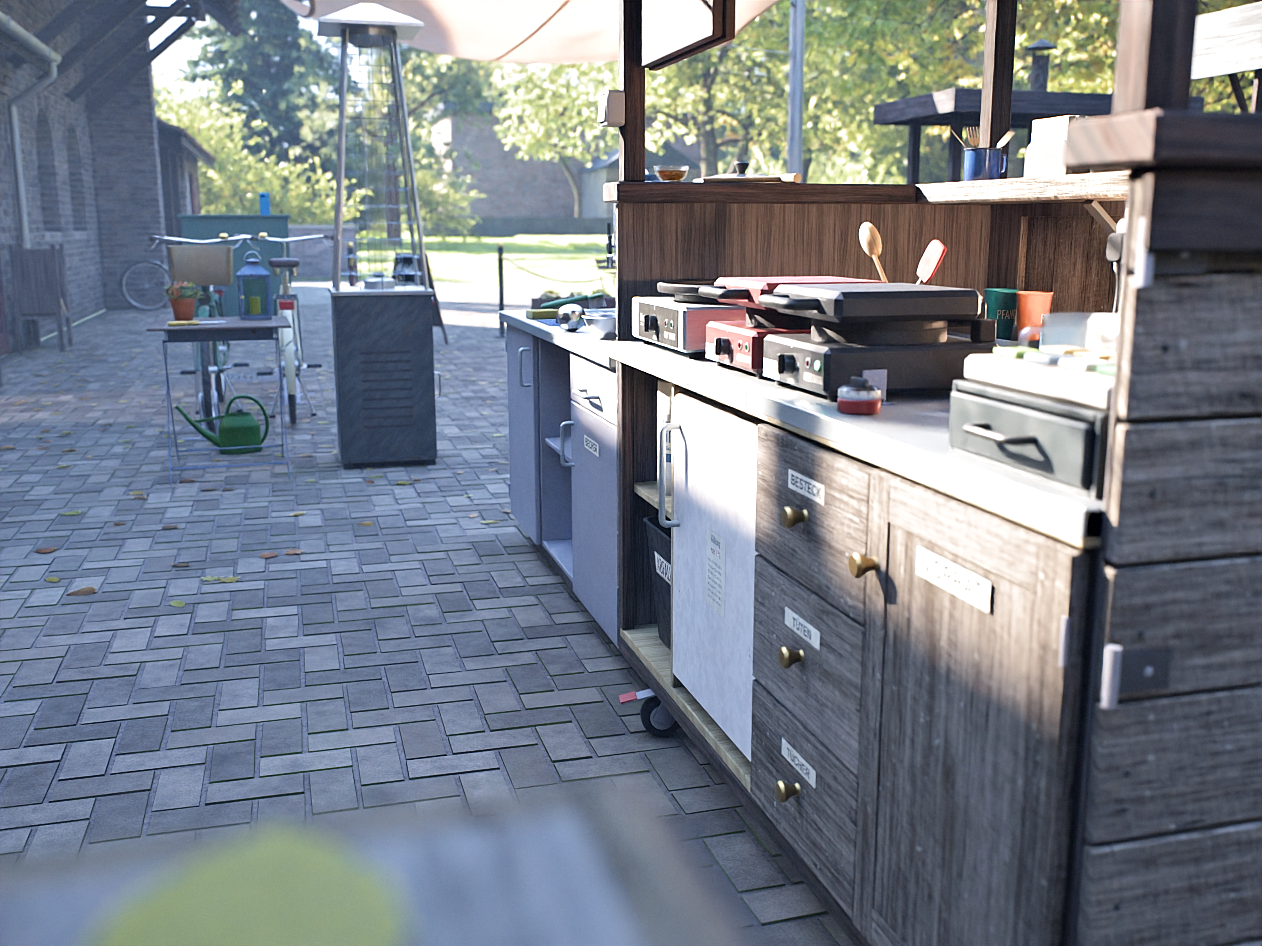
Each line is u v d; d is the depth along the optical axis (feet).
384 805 8.258
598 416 10.554
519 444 14.291
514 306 59.513
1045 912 4.123
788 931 6.772
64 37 50.228
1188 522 3.835
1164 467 3.770
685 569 8.064
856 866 5.557
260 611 12.398
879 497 5.134
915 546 4.876
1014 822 4.293
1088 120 3.710
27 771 8.762
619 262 9.285
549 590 13.121
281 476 19.104
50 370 33.133
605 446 10.311
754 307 7.095
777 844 6.721
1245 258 3.710
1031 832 4.176
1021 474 4.314
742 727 7.163
